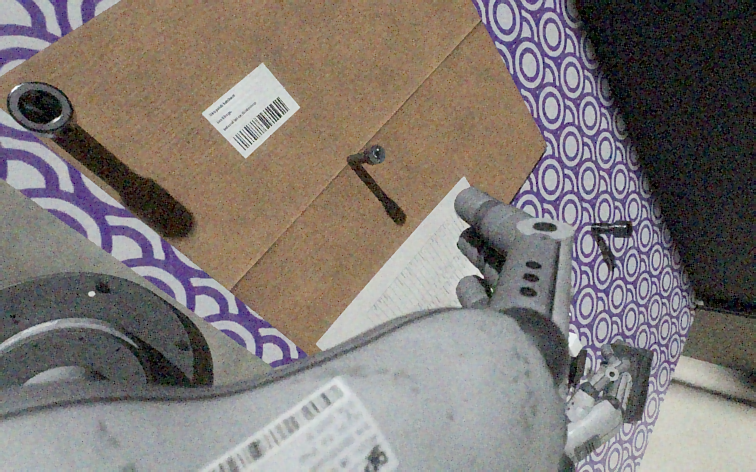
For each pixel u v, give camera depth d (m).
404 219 0.451
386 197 0.436
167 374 1.017
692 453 1.199
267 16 0.353
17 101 0.220
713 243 0.826
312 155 0.384
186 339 1.038
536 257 0.098
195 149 0.326
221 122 0.336
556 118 0.614
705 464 1.164
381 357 0.058
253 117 0.351
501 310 0.081
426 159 0.465
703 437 1.209
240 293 0.352
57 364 0.817
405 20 0.438
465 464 0.054
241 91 0.344
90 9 0.286
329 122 0.393
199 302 0.337
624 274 0.764
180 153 0.320
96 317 0.927
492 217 0.135
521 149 0.563
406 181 0.450
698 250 0.865
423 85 0.457
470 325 0.065
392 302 0.447
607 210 0.716
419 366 0.057
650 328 0.842
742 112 0.603
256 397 0.052
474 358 0.060
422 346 0.060
